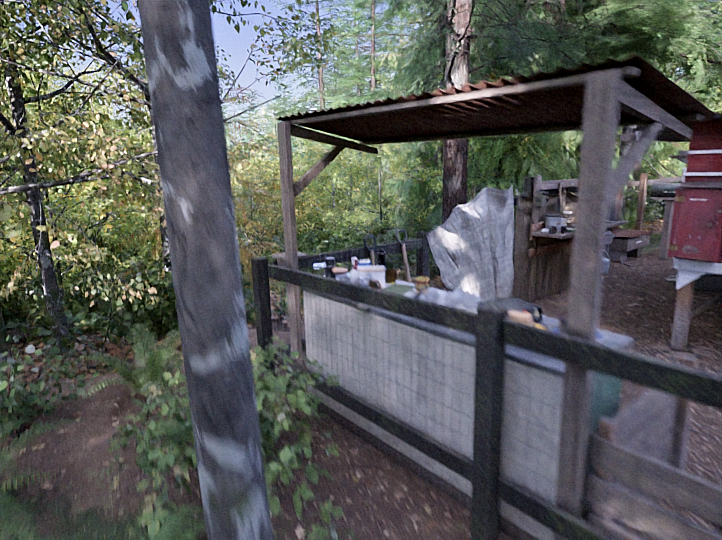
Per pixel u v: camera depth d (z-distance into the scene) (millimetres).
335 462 2720
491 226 4864
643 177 8183
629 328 4718
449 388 2295
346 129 3094
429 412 2429
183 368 4033
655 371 1467
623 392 3453
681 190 3762
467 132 2784
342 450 2828
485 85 1876
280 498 2443
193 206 729
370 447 2853
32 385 2807
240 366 820
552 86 1682
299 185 3095
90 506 2436
